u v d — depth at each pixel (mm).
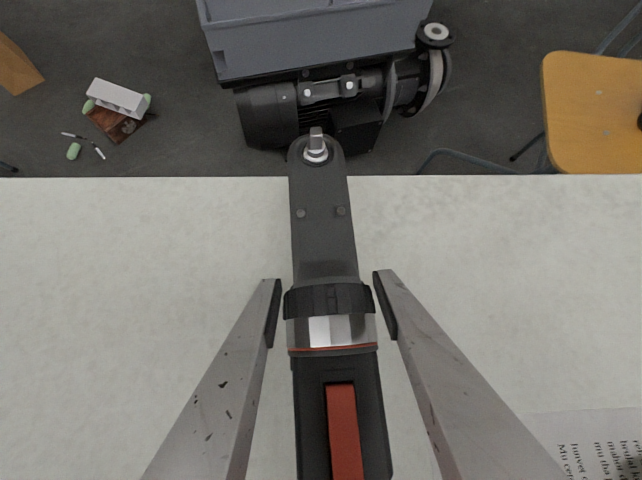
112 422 118
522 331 129
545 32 1497
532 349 126
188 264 141
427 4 788
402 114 1275
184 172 1219
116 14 1586
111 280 139
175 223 149
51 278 140
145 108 1213
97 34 1530
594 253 141
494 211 150
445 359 71
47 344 129
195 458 56
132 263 142
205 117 1323
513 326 129
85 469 112
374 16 778
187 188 157
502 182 156
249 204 153
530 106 1324
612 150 592
